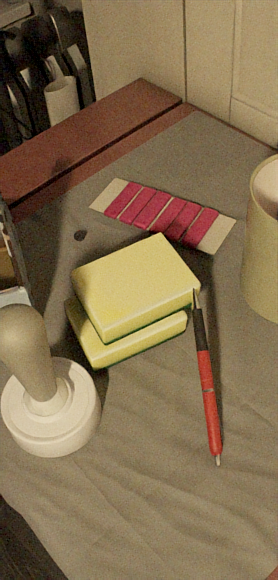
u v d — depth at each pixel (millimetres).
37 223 594
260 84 611
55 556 393
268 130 637
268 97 614
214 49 622
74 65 1178
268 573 365
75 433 415
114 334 442
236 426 436
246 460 418
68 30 1156
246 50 595
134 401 457
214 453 414
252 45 584
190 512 397
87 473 422
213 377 465
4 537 1118
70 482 419
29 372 369
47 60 1138
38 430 419
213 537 384
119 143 669
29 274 551
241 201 589
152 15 665
